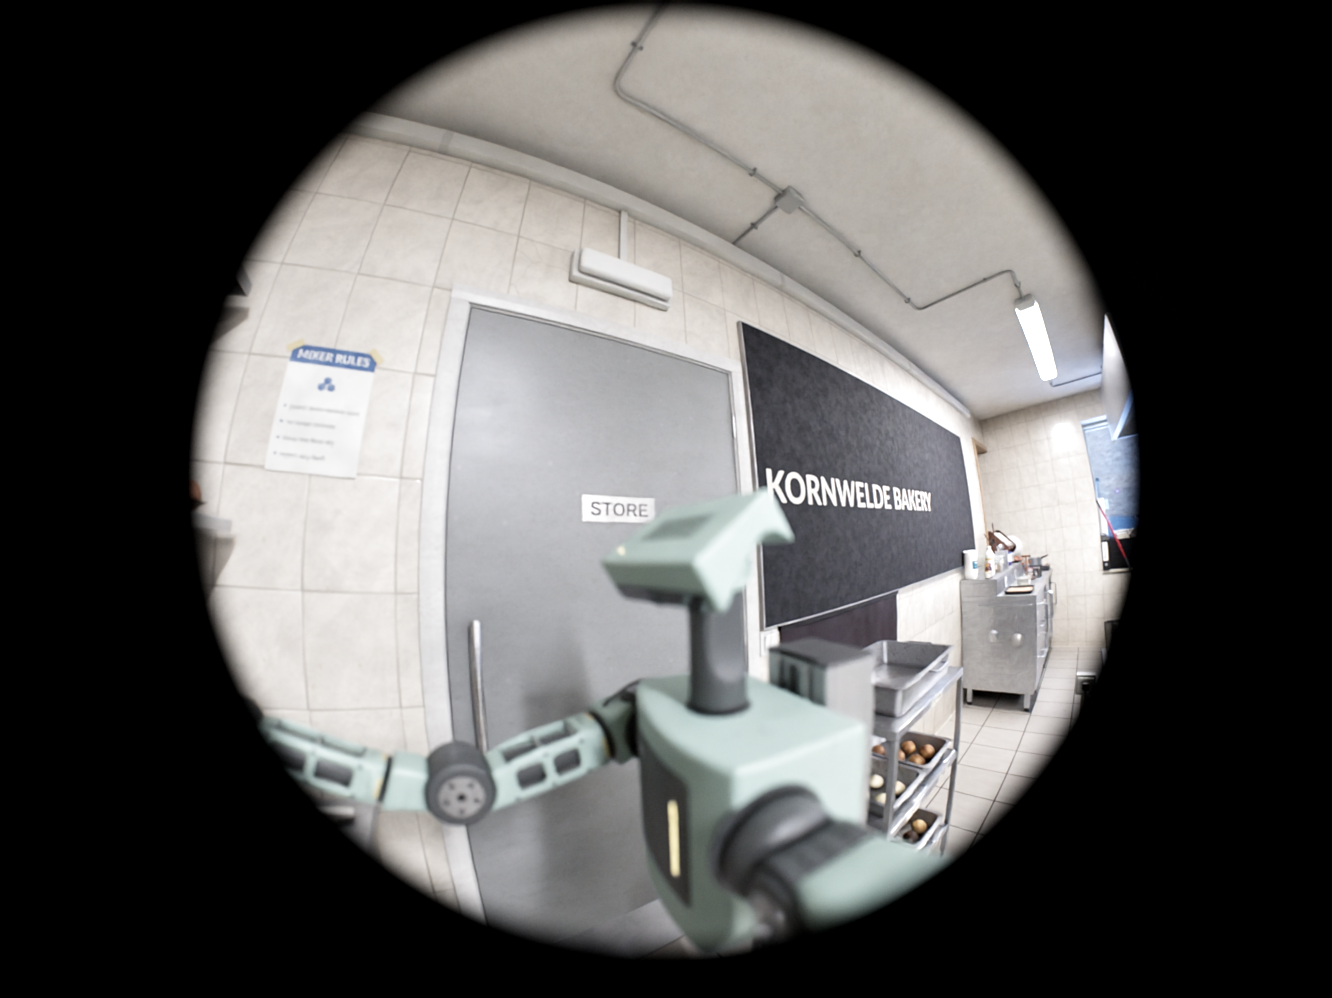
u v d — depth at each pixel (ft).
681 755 1.055
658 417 3.840
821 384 5.571
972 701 7.696
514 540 2.869
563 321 3.378
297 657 1.837
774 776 0.920
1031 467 11.086
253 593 1.746
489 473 2.847
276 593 1.841
